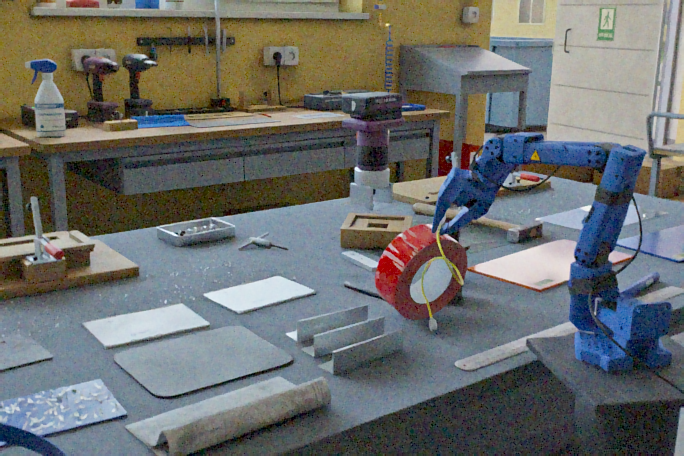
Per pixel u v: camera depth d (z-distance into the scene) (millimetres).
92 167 3002
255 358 1038
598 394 874
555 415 1276
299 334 1098
